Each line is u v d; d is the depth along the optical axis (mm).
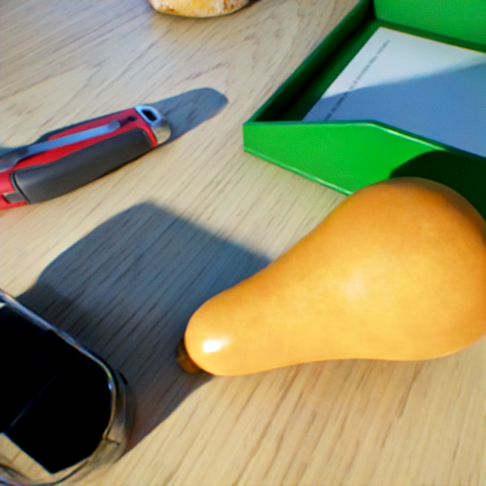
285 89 236
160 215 205
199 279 183
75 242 196
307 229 199
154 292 179
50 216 205
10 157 197
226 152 232
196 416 150
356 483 138
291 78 239
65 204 210
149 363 161
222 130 243
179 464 141
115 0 333
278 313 131
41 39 299
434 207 120
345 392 154
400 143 168
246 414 150
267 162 227
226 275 184
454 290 115
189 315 173
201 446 144
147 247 194
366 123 171
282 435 146
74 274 185
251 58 286
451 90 253
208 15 311
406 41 286
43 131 242
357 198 137
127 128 215
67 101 259
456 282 115
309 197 211
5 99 259
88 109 254
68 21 314
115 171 223
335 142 187
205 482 138
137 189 215
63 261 189
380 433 146
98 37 302
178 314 173
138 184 218
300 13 321
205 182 218
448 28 286
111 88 267
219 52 291
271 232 198
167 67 281
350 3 328
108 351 164
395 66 269
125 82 271
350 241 126
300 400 152
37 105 256
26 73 275
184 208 208
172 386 156
